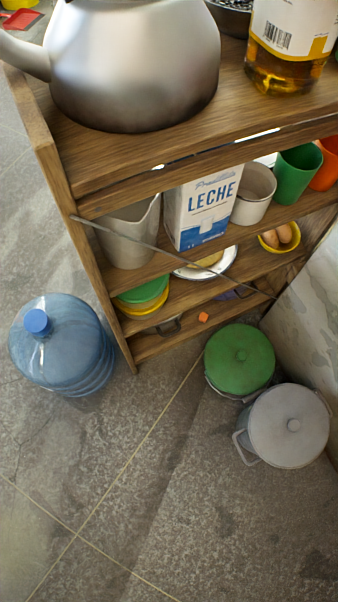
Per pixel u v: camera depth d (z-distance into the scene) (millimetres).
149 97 303
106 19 253
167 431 1213
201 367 1289
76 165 335
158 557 1063
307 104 368
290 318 1057
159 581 1034
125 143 344
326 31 287
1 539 1074
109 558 1062
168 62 282
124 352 941
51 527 1096
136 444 1198
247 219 596
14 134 1697
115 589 1023
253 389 1070
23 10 2149
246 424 983
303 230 865
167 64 282
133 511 1119
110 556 1064
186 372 1283
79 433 1210
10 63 288
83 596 1012
